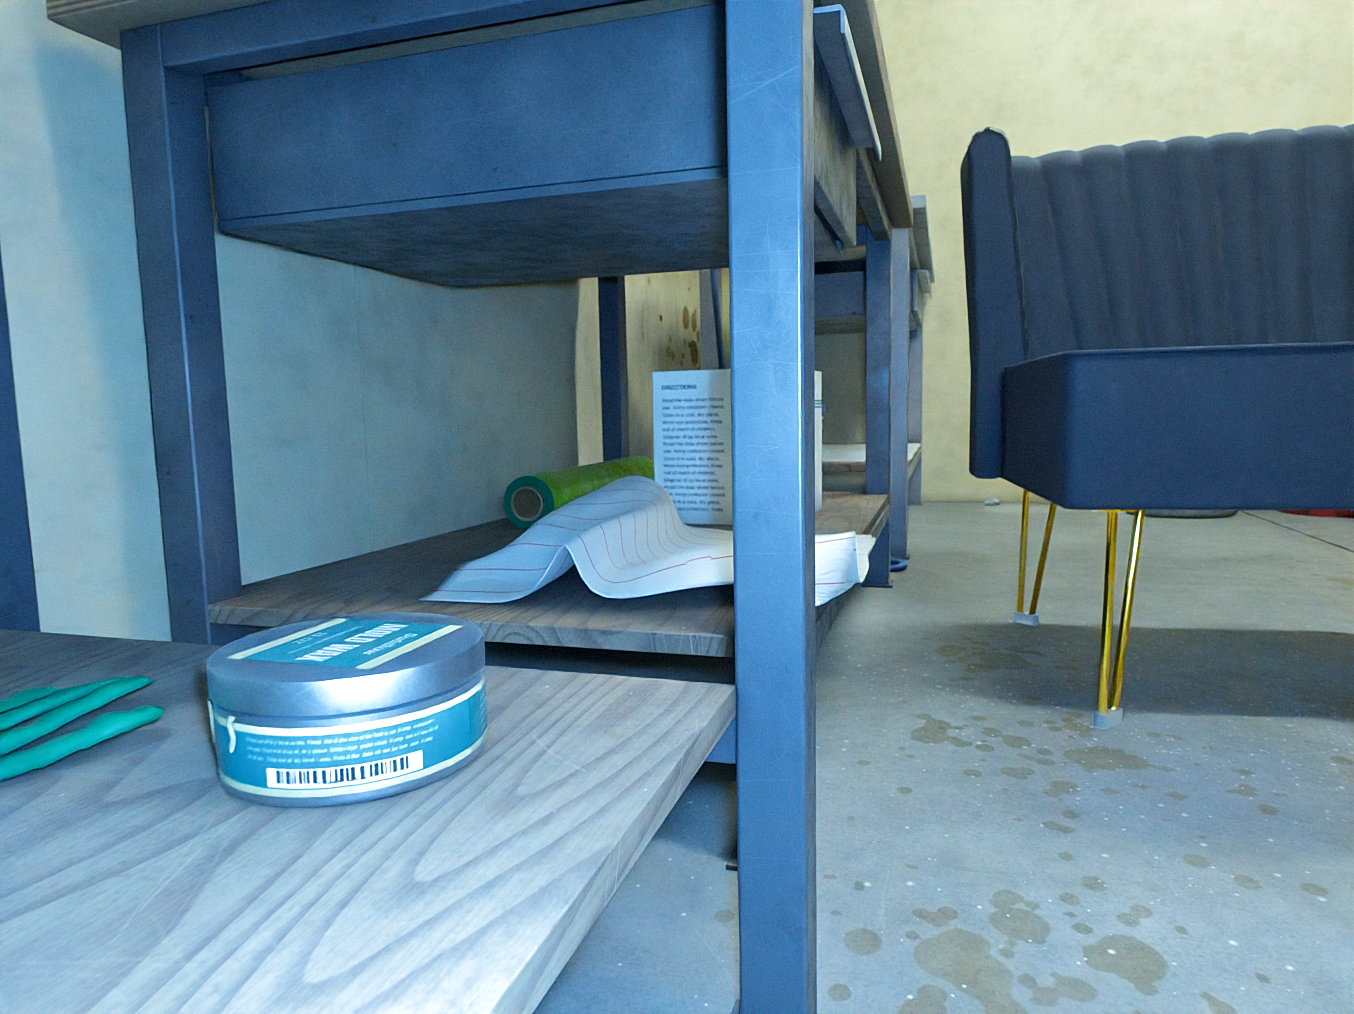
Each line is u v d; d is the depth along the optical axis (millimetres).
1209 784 877
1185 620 1528
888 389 1816
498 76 781
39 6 835
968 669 1274
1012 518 2921
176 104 843
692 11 723
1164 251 1451
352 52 900
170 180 839
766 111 445
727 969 605
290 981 240
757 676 480
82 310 880
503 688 492
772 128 445
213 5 791
